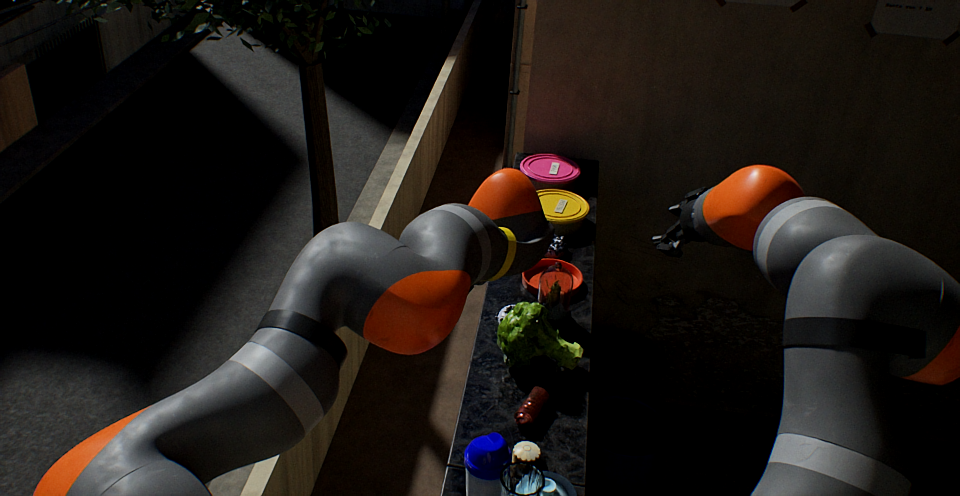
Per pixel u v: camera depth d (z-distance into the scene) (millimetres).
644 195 2734
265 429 1067
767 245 1194
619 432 2758
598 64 2544
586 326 1991
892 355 964
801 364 969
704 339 2971
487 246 1378
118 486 976
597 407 2689
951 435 3020
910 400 2973
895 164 2567
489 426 1709
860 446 912
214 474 1112
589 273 2172
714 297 2883
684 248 2807
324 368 1116
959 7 2327
